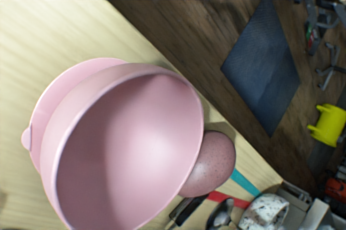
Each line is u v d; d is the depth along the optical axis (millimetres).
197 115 215
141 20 1136
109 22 192
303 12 2143
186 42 1362
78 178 207
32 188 196
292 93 2536
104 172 226
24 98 170
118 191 230
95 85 149
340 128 3070
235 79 1765
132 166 240
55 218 221
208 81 1597
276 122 2507
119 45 205
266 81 2074
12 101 165
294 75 2420
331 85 3486
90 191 214
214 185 270
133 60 219
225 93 1763
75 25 176
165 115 234
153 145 244
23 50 158
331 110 3102
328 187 5373
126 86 207
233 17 1541
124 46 209
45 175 148
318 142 4038
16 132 173
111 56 204
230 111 1885
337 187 5228
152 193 235
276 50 2013
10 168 178
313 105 3190
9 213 189
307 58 2534
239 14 1568
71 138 195
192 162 229
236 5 1520
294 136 3080
